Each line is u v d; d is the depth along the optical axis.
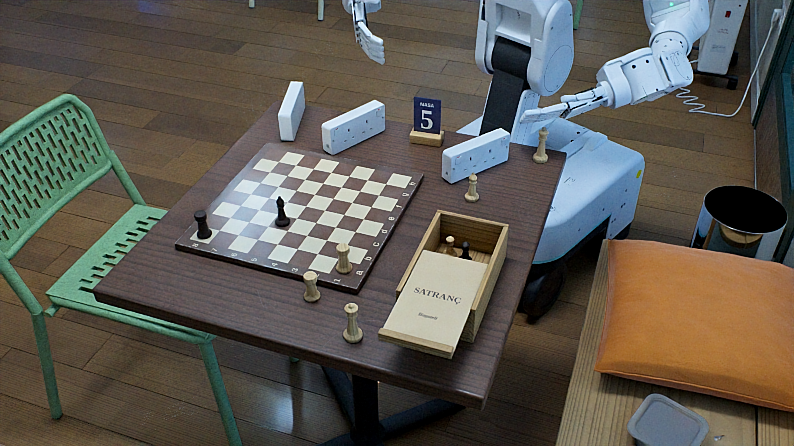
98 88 3.408
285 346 1.195
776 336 1.468
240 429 1.958
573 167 2.218
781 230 1.841
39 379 2.094
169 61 3.613
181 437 1.940
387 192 1.481
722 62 3.209
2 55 3.678
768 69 2.999
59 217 2.666
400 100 3.300
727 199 1.999
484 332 1.206
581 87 3.379
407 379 1.138
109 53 3.686
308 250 1.346
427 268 1.221
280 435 1.943
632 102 1.545
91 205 2.720
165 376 2.098
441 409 1.948
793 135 2.435
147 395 2.047
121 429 1.961
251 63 3.590
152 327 1.647
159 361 2.141
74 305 1.695
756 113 3.074
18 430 1.961
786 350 1.449
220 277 1.313
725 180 2.810
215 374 1.707
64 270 2.447
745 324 1.484
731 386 1.438
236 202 1.459
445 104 3.270
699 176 2.832
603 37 3.783
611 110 3.218
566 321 2.251
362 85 3.410
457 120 3.164
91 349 2.179
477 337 1.198
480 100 3.295
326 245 1.356
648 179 2.819
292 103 1.650
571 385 1.535
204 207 1.471
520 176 1.544
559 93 3.338
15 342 2.202
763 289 1.566
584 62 3.570
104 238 1.869
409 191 1.483
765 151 2.733
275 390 2.057
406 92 3.356
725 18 3.099
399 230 1.410
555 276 2.207
